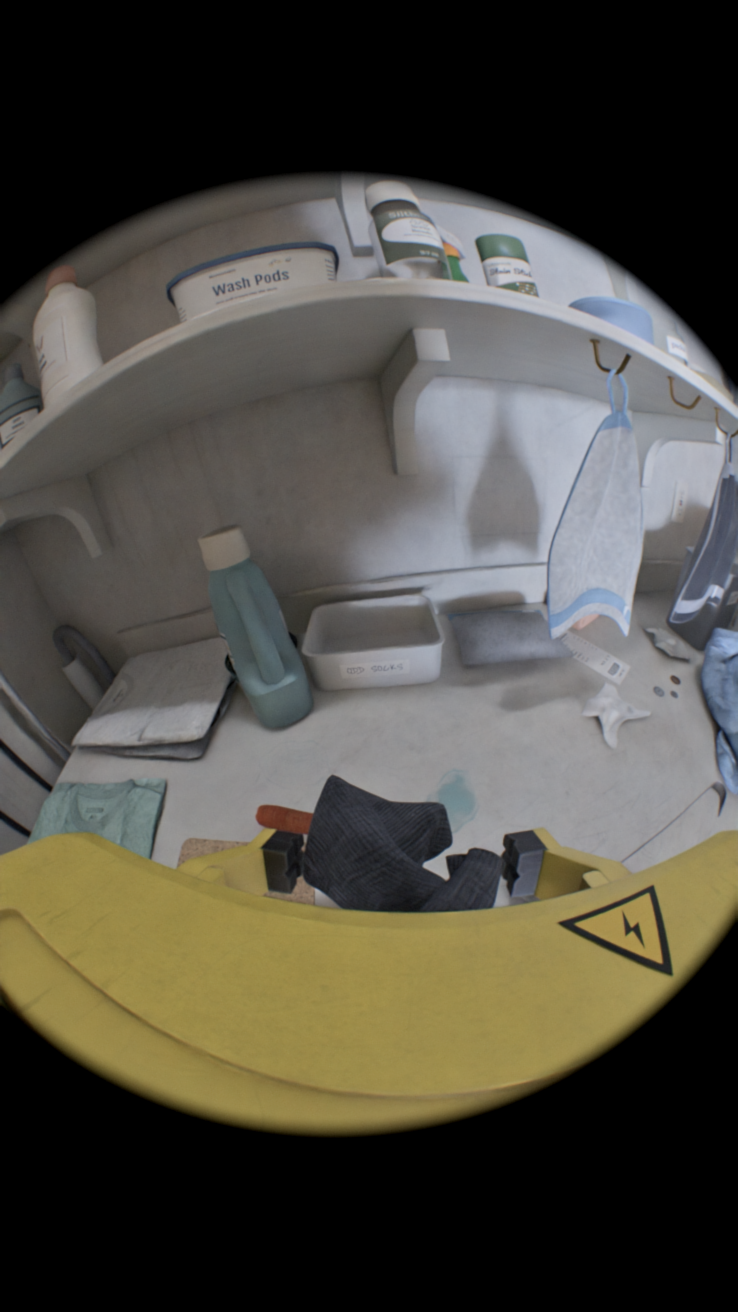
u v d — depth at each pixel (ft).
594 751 0.931
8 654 1.454
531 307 0.326
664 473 1.164
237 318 0.405
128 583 1.838
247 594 1.067
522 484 1.452
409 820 0.269
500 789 0.945
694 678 0.970
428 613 1.626
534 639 1.359
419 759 1.133
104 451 1.080
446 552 1.753
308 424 1.315
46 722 1.751
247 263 0.384
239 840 0.962
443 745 1.161
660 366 0.294
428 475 1.475
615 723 0.976
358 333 0.595
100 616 1.989
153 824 0.979
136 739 1.264
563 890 0.175
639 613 1.544
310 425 1.319
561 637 1.531
